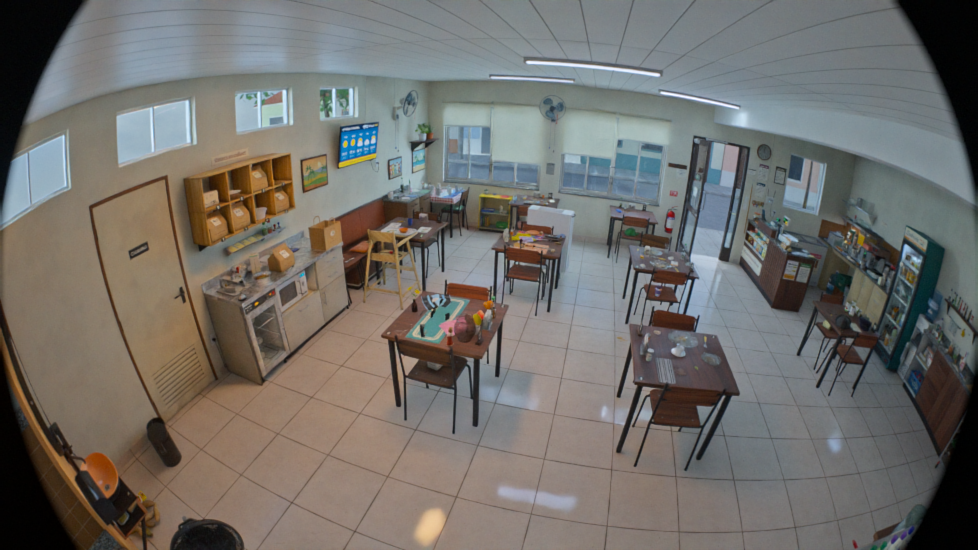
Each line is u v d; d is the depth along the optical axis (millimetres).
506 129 6990
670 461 2736
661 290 4524
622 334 4471
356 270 5097
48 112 975
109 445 1882
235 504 2109
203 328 3100
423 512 2338
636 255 4714
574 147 6807
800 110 2825
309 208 4495
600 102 6396
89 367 1784
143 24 743
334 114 4702
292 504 2236
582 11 1423
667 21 1329
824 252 5606
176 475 2160
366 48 2568
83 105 1376
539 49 2646
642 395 3490
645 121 6275
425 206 6838
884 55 584
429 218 5795
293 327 3696
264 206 3589
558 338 4372
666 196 6735
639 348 2886
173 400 2719
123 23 621
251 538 1896
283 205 3718
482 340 2908
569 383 3662
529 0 1332
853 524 1658
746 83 2442
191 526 985
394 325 3075
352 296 5073
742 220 6464
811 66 1234
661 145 6358
